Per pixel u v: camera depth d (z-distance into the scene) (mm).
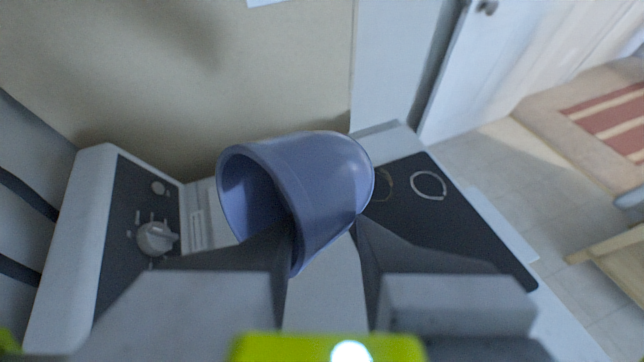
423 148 555
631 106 1917
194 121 528
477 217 449
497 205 1488
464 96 1477
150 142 529
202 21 398
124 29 371
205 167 640
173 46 410
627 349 1065
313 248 108
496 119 1879
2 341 66
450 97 1437
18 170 375
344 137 150
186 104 494
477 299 64
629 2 1612
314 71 541
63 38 354
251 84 511
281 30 452
